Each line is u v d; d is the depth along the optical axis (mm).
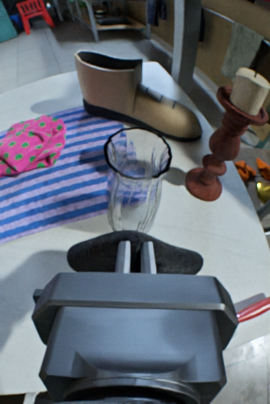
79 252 276
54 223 418
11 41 1710
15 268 424
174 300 114
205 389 89
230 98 170
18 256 425
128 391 85
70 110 447
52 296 126
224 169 311
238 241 372
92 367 93
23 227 426
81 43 1468
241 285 364
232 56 571
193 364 91
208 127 401
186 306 112
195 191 382
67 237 416
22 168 415
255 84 117
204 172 347
